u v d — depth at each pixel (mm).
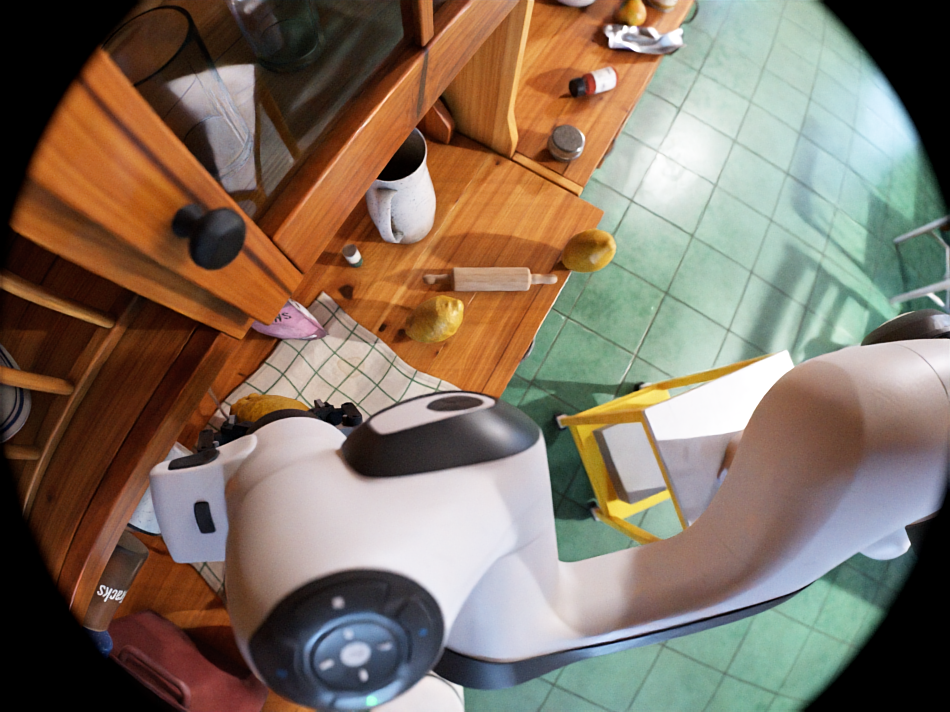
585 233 703
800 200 1904
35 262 288
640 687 1446
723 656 1480
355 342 733
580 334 1700
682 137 1924
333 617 135
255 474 221
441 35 296
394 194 600
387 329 742
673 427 842
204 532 238
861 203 1935
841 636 1508
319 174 265
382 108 283
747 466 239
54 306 219
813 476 195
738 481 244
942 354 192
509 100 685
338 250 765
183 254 192
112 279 182
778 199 1896
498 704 1409
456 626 215
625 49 902
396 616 143
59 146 110
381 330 741
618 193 1840
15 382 209
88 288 287
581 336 1699
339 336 734
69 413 262
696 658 1475
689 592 226
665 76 1996
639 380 1677
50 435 254
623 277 1760
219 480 237
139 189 151
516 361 745
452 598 163
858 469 181
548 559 229
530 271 780
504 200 805
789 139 1976
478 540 182
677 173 1880
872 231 1906
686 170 1887
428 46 291
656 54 906
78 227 152
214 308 266
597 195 1829
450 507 181
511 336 753
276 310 301
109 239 169
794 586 209
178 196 171
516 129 770
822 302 1802
